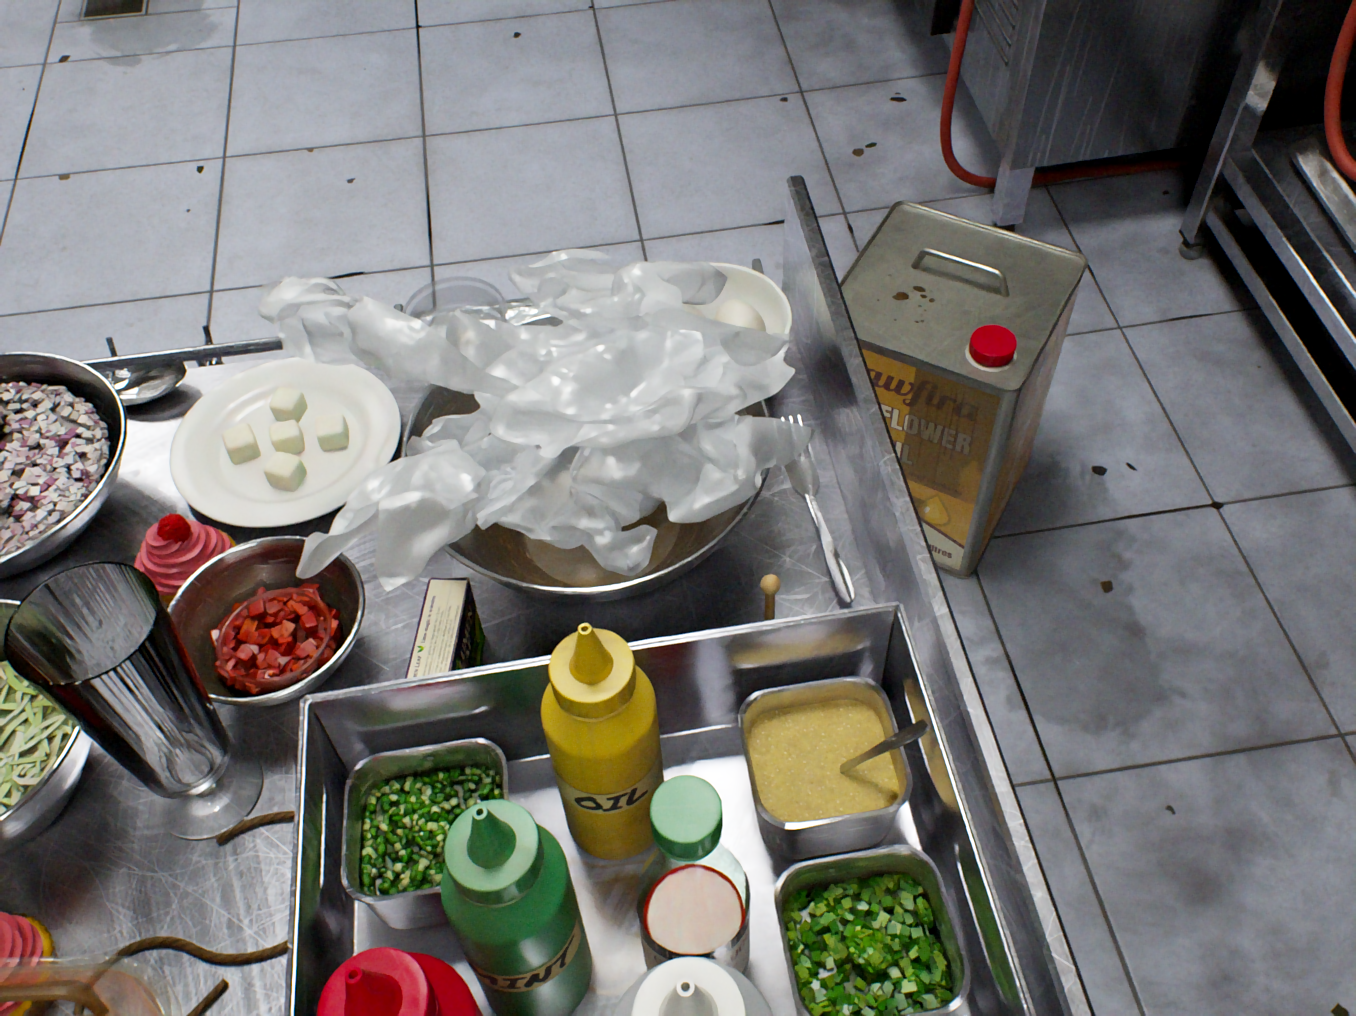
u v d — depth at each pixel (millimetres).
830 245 1992
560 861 616
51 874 772
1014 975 610
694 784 573
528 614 876
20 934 710
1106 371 1808
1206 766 1429
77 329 1912
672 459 781
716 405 725
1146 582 1584
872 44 2324
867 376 844
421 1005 507
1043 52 1706
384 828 737
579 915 661
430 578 809
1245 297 1892
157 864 773
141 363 1020
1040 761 1438
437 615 791
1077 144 1837
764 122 2193
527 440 740
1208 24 1718
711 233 2018
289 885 762
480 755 752
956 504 1494
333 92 2273
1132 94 1785
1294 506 1650
